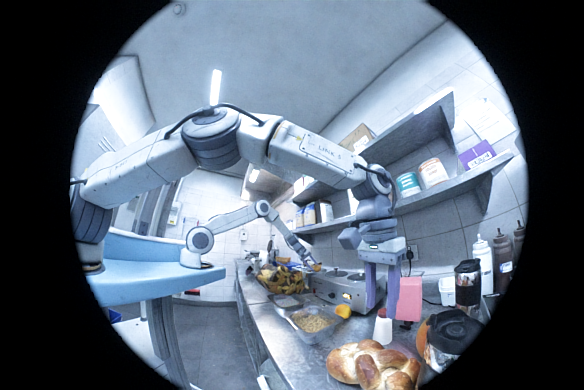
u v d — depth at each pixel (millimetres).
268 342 206
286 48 590
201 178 1922
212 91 793
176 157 110
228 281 1553
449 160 335
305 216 1050
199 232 326
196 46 392
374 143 496
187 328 569
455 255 246
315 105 1121
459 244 245
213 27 308
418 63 381
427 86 380
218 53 519
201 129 108
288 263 1160
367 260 176
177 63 443
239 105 1051
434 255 334
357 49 550
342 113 1144
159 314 148
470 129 215
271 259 1433
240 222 484
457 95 230
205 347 434
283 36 495
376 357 89
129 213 905
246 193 2290
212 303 1233
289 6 276
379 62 607
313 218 983
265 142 150
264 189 2427
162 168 105
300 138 168
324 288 521
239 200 2224
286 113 1212
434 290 256
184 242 346
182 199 1602
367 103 851
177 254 299
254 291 613
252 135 142
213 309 1142
